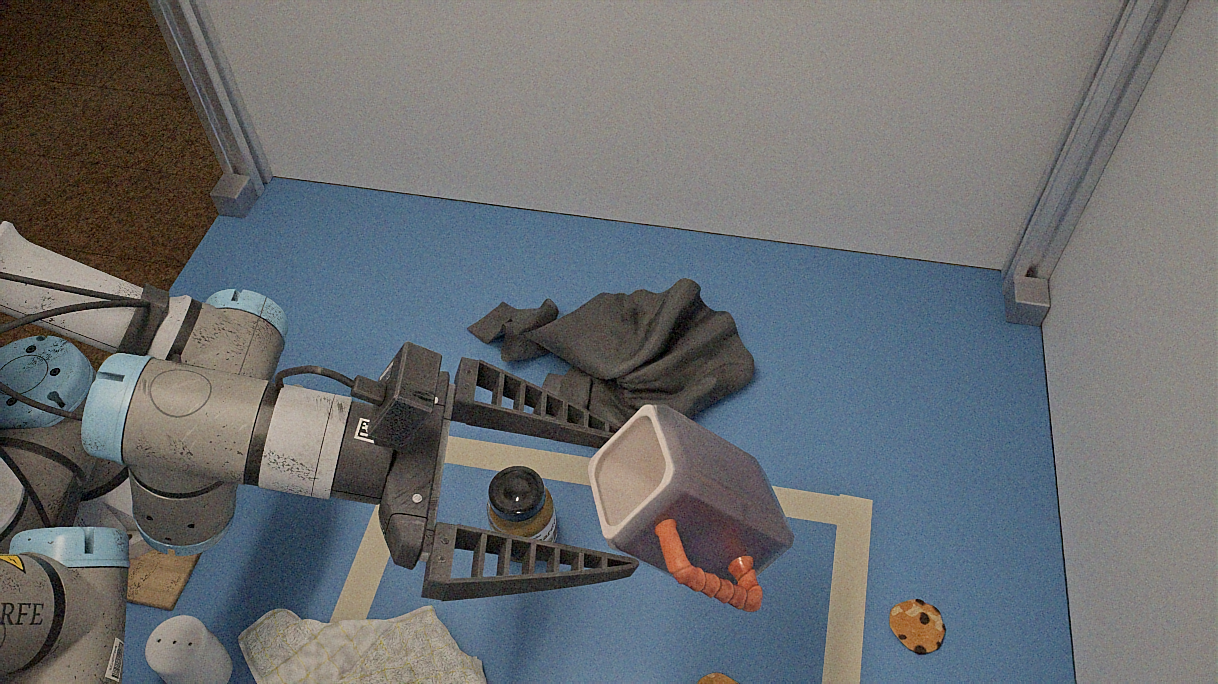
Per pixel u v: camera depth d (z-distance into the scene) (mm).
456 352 1041
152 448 533
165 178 2465
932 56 909
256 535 907
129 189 2442
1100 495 813
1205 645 607
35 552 535
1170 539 675
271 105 1132
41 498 728
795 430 969
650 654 828
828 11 895
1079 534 847
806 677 812
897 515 907
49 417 750
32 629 496
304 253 1140
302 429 549
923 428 967
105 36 2874
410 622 841
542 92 1036
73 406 762
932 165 1006
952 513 907
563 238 1147
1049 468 935
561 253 1131
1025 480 927
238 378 560
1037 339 1036
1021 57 891
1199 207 706
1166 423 708
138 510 604
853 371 1014
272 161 1207
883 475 934
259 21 1039
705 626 842
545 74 1017
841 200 1068
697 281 1099
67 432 762
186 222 2361
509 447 963
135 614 860
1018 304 1026
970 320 1054
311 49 1055
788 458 948
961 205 1039
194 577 881
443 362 1033
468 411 627
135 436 529
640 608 854
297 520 916
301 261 1132
